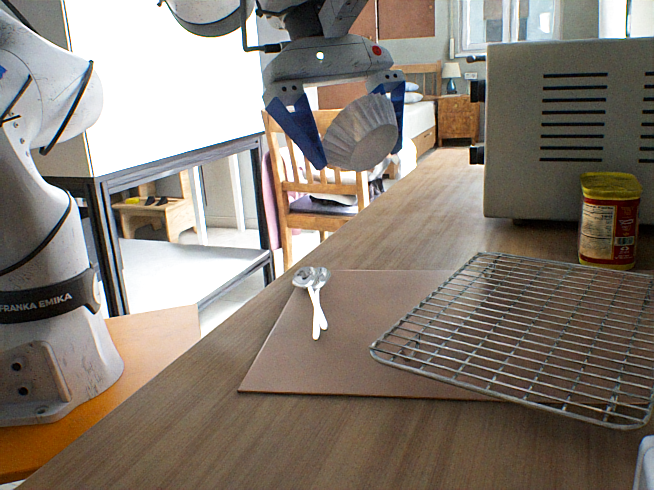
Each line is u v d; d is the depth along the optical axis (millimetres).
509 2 6028
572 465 313
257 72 2278
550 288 541
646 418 321
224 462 334
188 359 454
